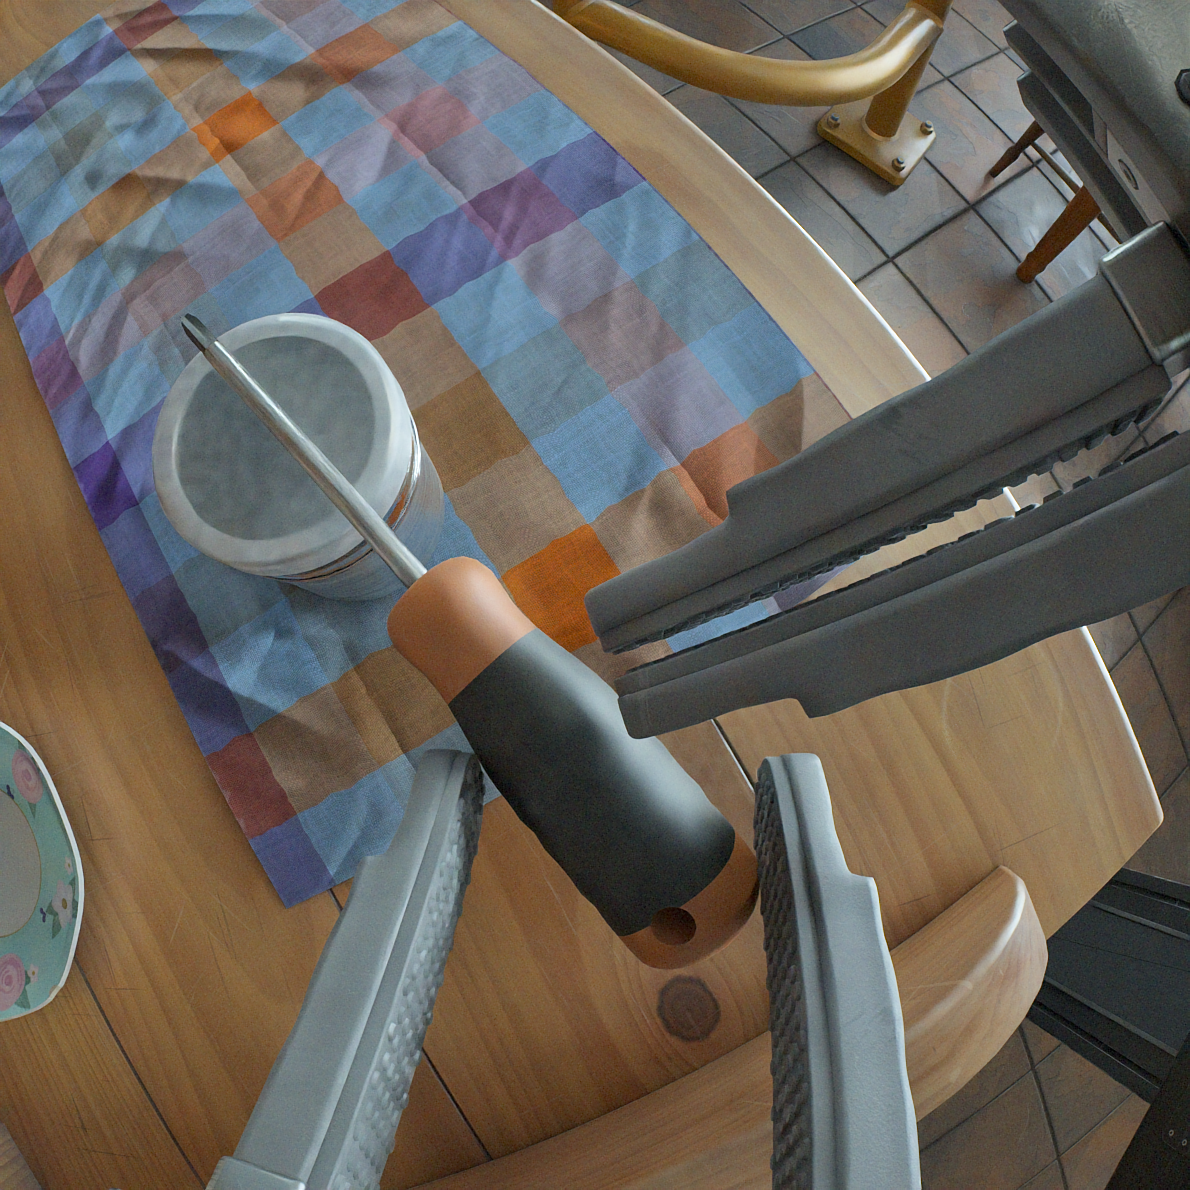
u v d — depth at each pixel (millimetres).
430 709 259
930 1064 145
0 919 291
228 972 265
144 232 335
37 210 365
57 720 305
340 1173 77
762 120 1236
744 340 246
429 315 283
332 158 306
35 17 419
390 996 100
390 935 109
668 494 246
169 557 299
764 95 883
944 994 153
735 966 214
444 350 279
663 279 258
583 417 259
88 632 306
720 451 243
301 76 327
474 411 272
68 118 374
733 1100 178
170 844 280
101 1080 273
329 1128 82
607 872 127
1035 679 196
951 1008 148
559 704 133
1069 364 52
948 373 66
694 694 101
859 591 79
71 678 306
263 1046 256
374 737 262
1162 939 395
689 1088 199
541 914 237
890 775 209
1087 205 747
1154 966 387
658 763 130
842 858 100
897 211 1127
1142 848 805
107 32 384
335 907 258
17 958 281
